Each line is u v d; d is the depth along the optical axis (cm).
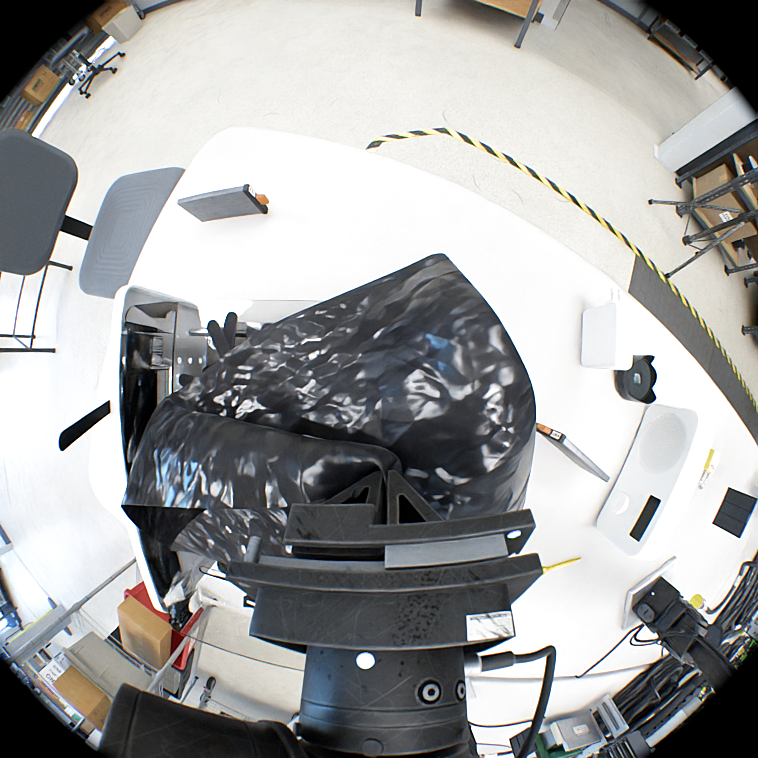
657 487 26.4
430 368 16.8
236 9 96.7
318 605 7.4
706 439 22.6
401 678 5.5
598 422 34.9
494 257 34.3
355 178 34.4
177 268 36.0
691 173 79.8
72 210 111.5
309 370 20.3
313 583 7.7
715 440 33.8
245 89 103.6
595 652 37.4
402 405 17.5
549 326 34.5
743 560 34.3
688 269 99.4
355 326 20.2
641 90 89.3
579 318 34.3
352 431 18.8
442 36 96.5
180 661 95.3
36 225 41.2
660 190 97.1
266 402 21.0
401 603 7.2
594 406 34.8
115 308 16.8
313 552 9.6
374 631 6.6
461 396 15.7
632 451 34.0
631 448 34.5
